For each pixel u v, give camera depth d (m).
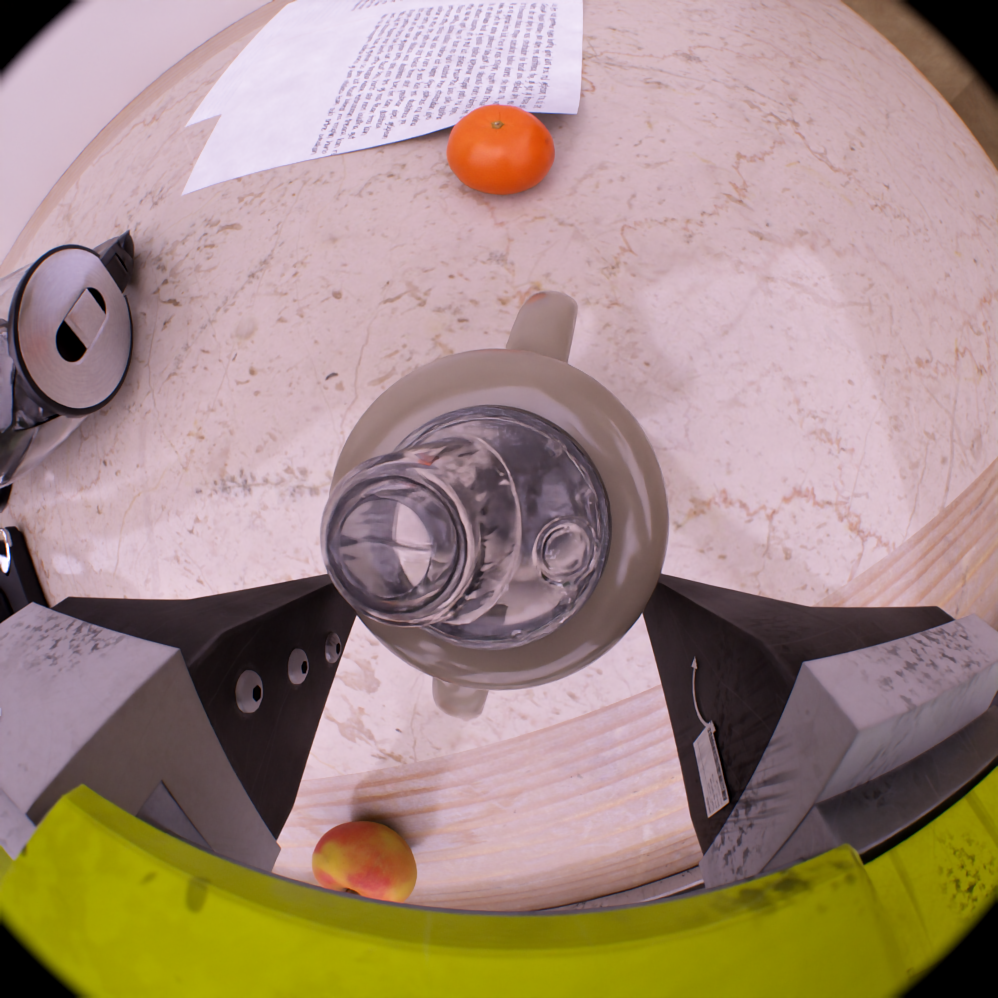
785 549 0.180
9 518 0.258
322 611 0.076
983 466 0.155
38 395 0.134
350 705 0.209
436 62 0.187
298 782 0.058
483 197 0.190
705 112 0.171
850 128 0.153
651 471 0.066
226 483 0.213
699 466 0.184
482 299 0.193
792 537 0.179
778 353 0.176
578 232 0.186
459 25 0.184
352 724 0.209
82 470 0.232
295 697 0.062
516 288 0.190
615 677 0.192
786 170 0.167
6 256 0.271
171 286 0.216
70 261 0.139
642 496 0.065
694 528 0.185
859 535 0.173
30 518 0.249
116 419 0.225
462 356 0.069
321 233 0.201
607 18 0.171
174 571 0.221
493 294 0.192
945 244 0.148
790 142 0.164
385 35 0.190
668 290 0.182
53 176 0.237
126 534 0.226
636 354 0.185
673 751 0.190
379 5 0.189
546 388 0.066
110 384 0.192
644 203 0.180
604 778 0.195
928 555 0.166
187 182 0.213
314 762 0.214
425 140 0.192
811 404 0.175
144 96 0.227
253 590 0.070
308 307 0.203
